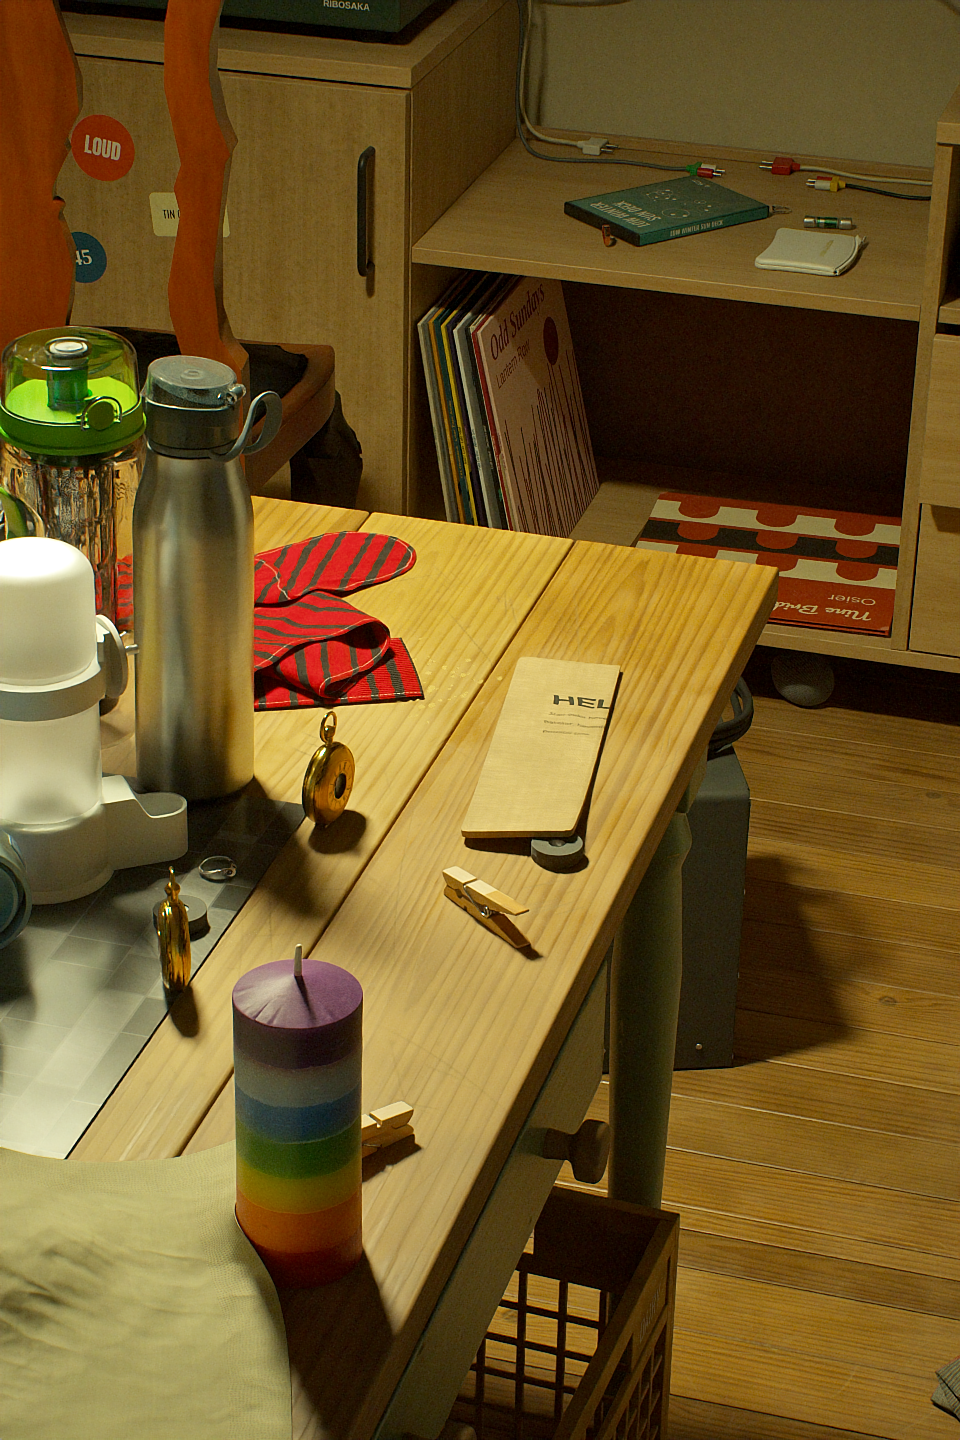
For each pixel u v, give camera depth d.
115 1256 1.486
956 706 3.646
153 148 3.466
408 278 3.470
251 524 1.835
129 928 1.757
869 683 3.694
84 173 3.503
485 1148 1.581
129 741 1.956
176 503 1.805
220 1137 1.585
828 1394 2.559
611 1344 2.169
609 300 3.881
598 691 2.020
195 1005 1.692
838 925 3.208
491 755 1.941
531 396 3.651
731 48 3.755
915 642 3.492
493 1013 1.691
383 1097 1.619
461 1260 1.551
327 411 3.280
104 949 1.737
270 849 1.838
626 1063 2.309
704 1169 2.830
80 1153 1.571
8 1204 1.496
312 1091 1.428
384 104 3.367
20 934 1.749
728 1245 2.732
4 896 1.727
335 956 1.739
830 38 3.716
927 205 3.616
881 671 3.722
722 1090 2.941
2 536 2.224
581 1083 1.779
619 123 3.835
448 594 2.155
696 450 3.937
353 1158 1.463
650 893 2.242
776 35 3.733
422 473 3.633
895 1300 2.669
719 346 3.867
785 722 3.601
